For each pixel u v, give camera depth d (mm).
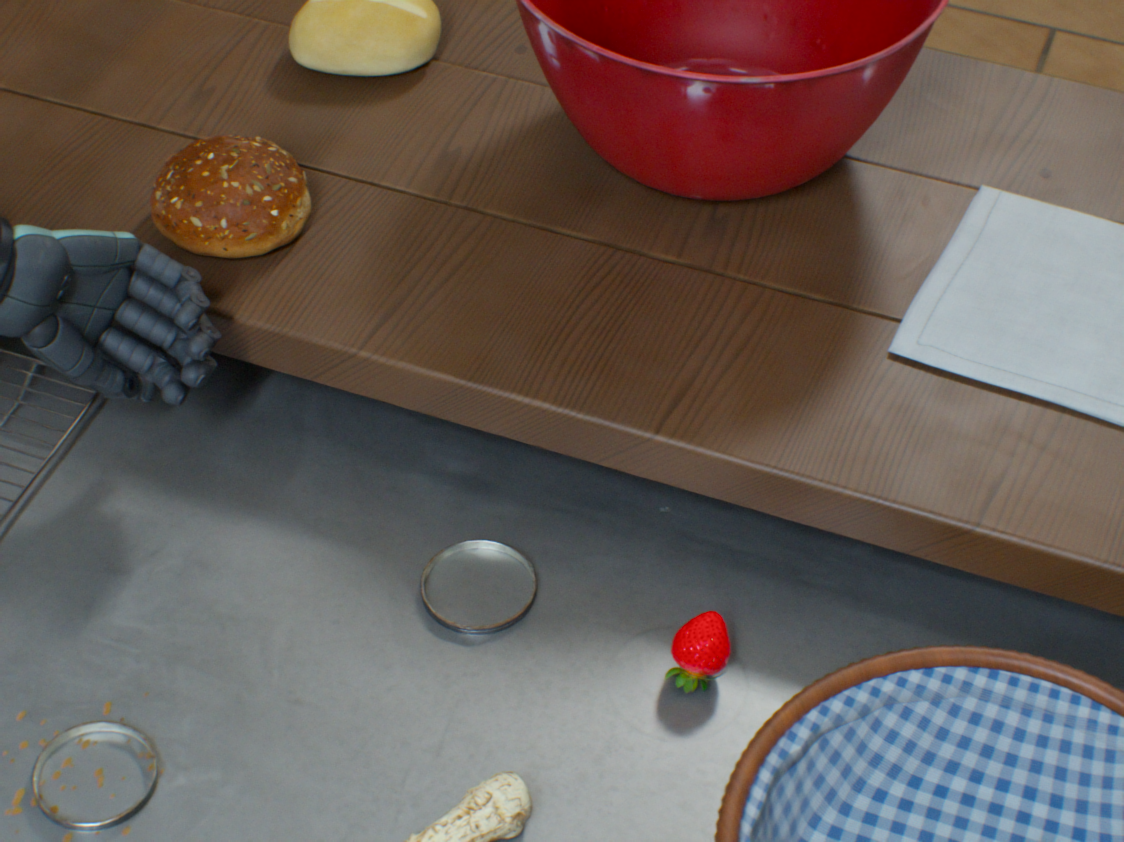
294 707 1075
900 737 1002
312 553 1154
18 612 1123
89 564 1148
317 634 1111
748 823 926
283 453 1212
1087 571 1049
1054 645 1103
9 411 1233
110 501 1184
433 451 1212
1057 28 3050
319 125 1316
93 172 1282
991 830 1005
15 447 1216
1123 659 1096
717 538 1161
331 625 1116
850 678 973
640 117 1151
